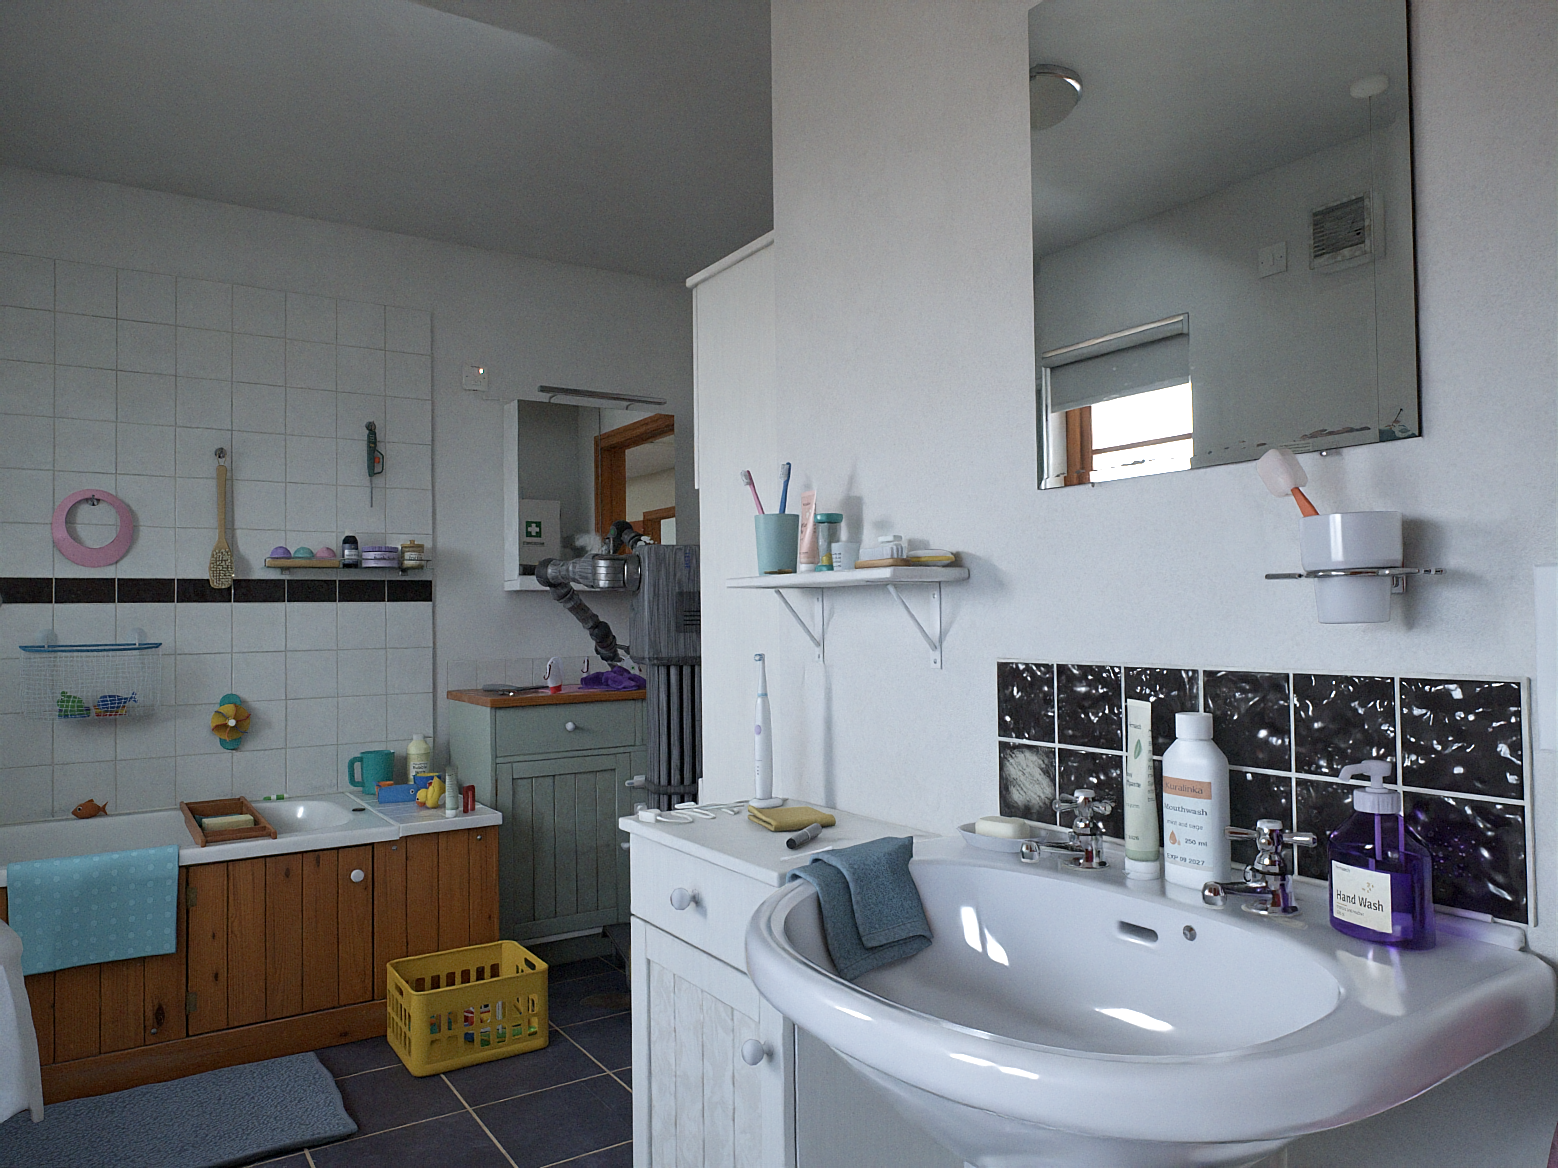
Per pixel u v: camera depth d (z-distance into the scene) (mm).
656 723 3167
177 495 3231
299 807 3289
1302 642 1048
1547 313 874
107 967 2528
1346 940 907
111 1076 2523
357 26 2354
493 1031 2681
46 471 3056
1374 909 892
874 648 1613
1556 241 869
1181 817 1091
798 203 1787
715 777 2076
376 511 3541
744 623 1986
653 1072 1559
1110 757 1233
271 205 3357
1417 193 959
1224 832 1018
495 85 2622
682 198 3346
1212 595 1132
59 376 3078
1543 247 876
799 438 1783
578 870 3430
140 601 3172
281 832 3264
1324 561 930
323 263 3485
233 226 3345
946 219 1481
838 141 1693
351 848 2829
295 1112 2380
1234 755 1101
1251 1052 719
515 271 3834
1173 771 1100
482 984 2669
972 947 1193
